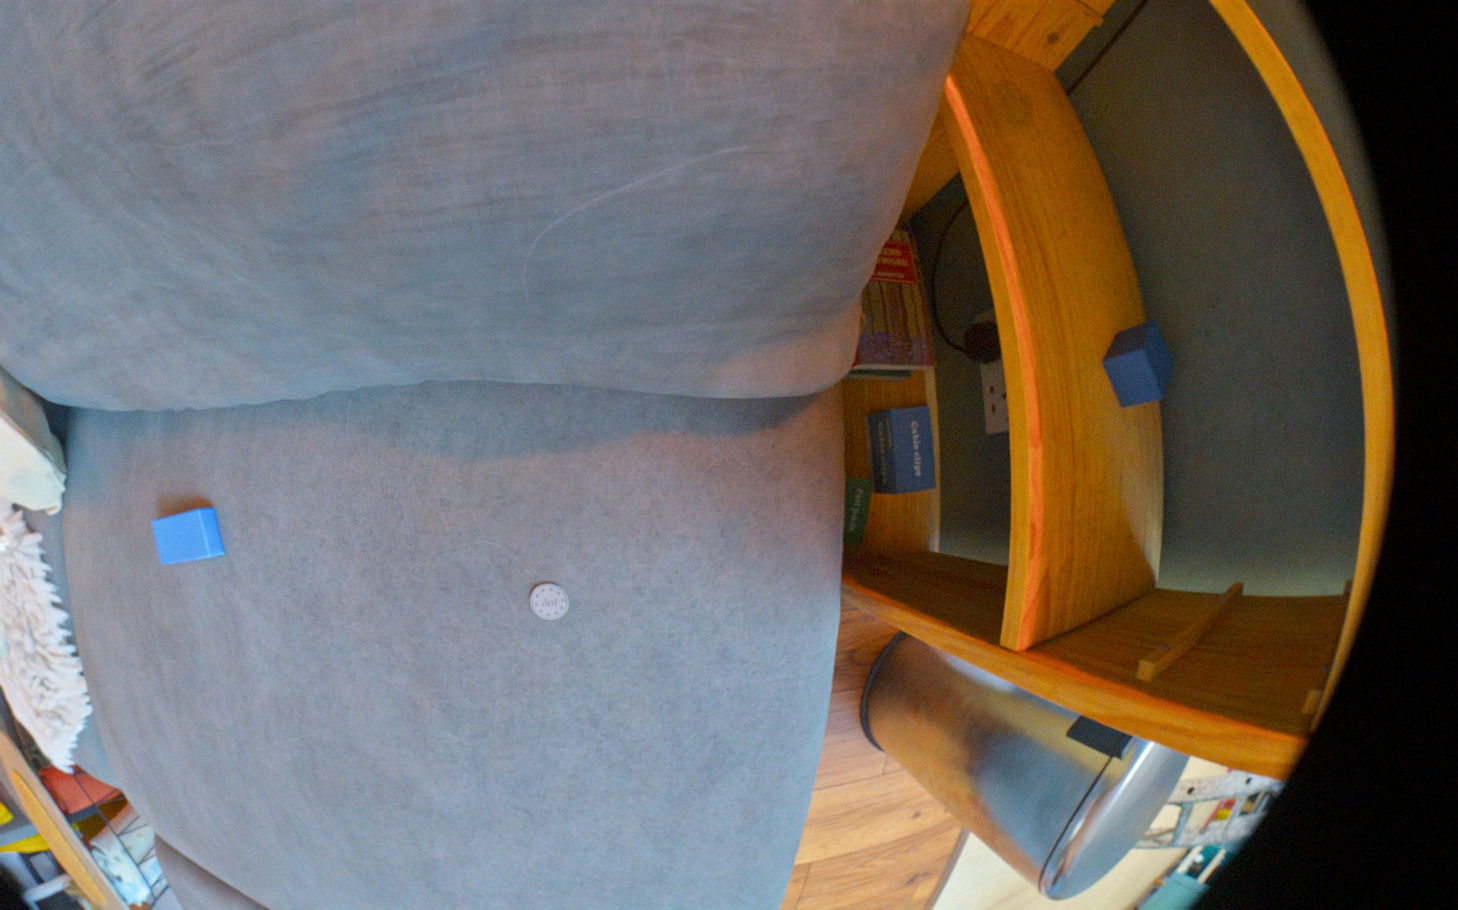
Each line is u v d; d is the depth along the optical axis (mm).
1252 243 101
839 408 340
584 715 272
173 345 212
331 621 291
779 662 288
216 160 86
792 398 329
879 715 563
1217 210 132
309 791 253
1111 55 197
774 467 317
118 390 231
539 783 261
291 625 288
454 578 295
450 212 102
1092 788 156
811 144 105
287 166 85
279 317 189
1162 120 166
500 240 113
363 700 276
